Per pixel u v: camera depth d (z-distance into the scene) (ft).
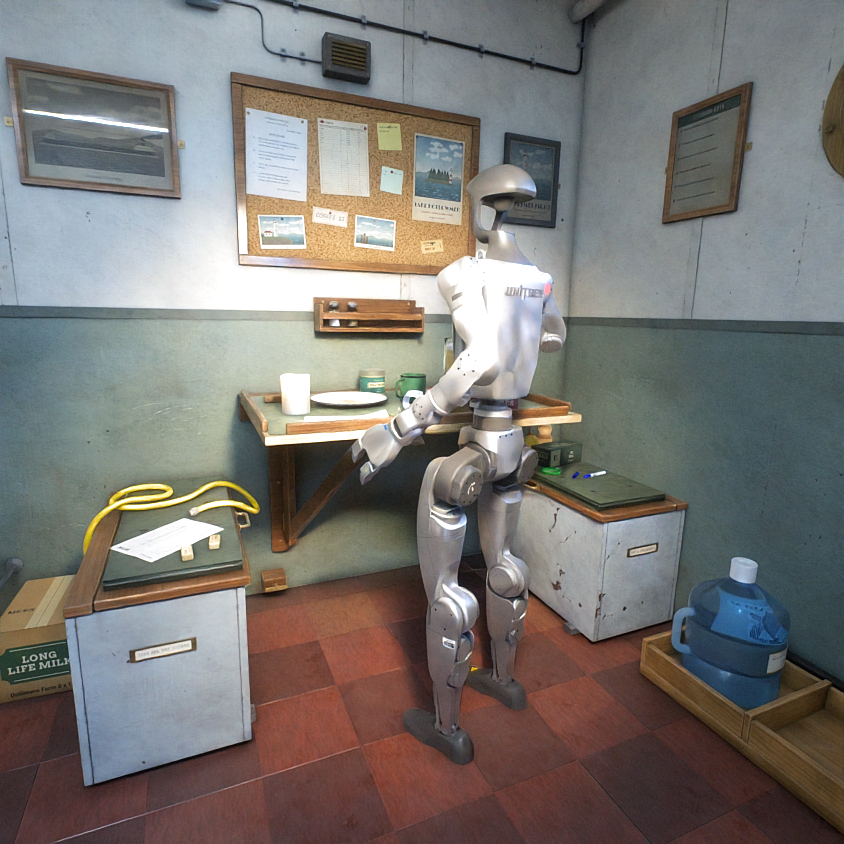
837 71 4.256
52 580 5.280
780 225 4.729
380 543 6.915
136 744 3.767
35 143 4.758
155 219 5.257
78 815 3.544
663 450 6.052
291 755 4.057
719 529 5.458
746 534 5.191
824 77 4.343
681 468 5.842
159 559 3.869
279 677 4.918
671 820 3.593
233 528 4.445
